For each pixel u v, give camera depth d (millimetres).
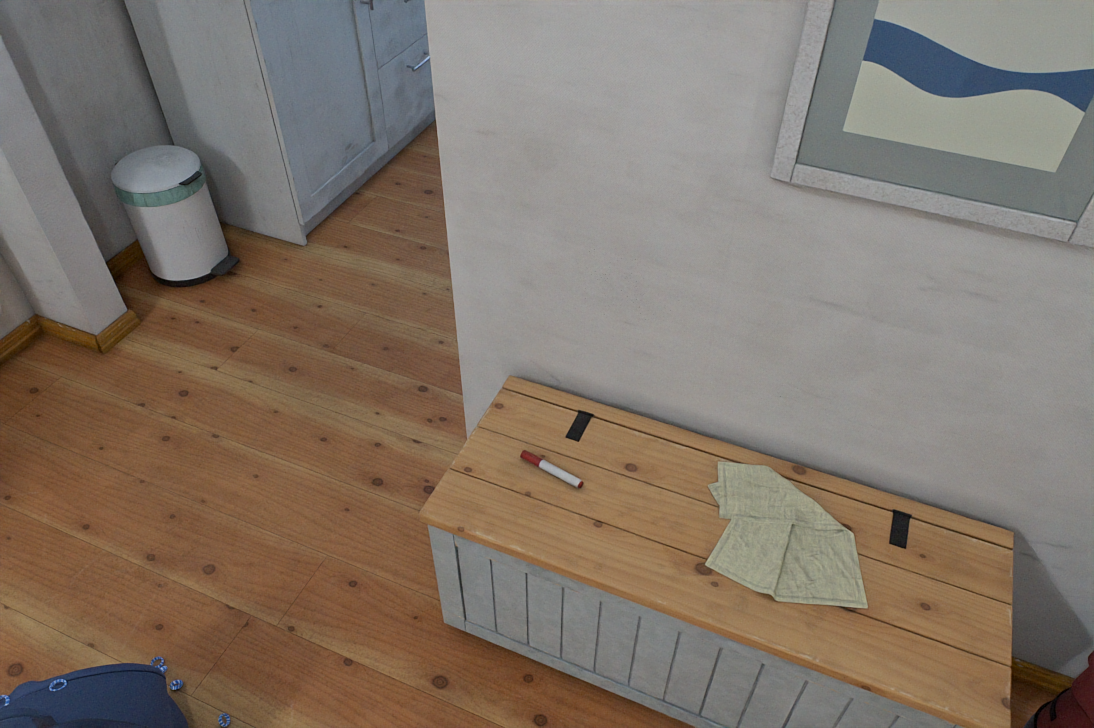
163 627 1748
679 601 1309
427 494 2009
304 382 2283
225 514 1960
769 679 1344
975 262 1149
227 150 2589
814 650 1251
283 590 1815
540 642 1592
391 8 2794
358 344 2398
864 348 1317
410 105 3086
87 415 2185
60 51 2238
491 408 1609
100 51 2352
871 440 1437
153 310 2499
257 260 2687
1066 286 1120
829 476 1495
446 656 1708
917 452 1413
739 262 1306
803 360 1382
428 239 2782
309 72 2500
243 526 1936
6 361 2331
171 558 1871
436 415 2198
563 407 1619
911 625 1283
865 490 1473
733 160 1195
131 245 2645
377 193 2987
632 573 1345
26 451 2094
